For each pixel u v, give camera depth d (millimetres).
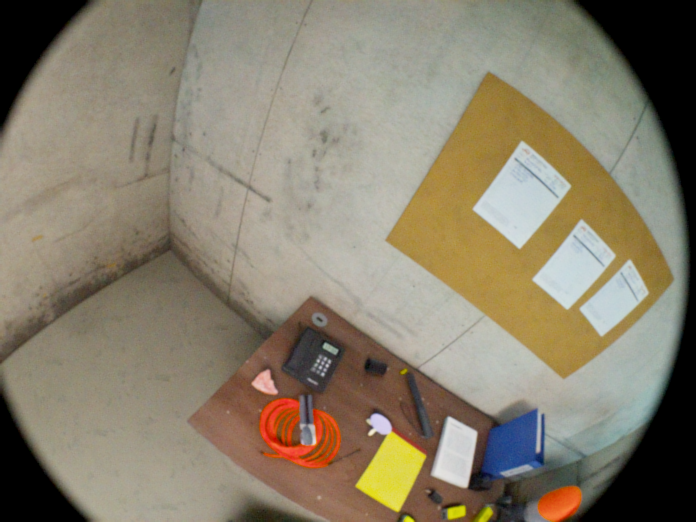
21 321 764
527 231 684
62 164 747
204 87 1047
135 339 1328
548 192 598
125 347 1256
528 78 494
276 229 1245
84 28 406
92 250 1202
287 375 921
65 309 1131
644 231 424
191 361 1423
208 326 1650
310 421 756
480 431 996
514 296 795
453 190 758
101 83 694
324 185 1013
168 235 1843
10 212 543
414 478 744
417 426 936
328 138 910
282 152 1030
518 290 779
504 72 525
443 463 805
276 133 999
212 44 902
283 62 825
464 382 1116
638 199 423
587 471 757
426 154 776
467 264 842
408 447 844
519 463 665
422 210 840
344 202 1006
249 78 922
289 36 757
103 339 1202
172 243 1891
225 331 1681
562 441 939
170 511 723
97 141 877
